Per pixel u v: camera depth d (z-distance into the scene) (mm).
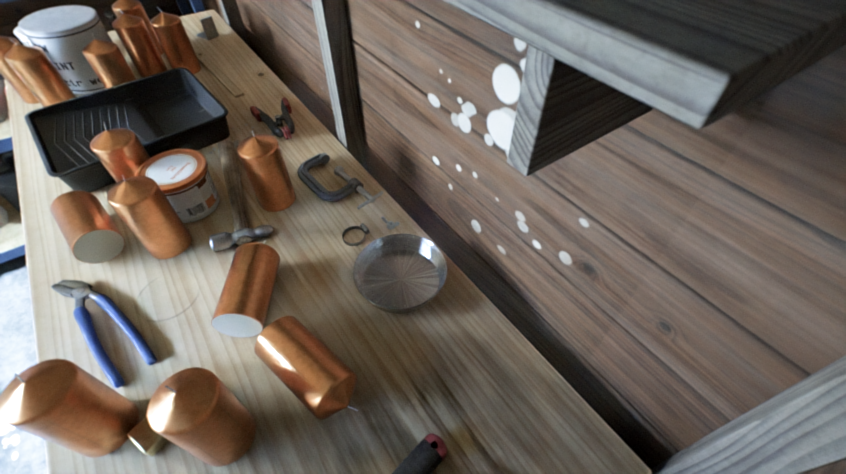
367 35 719
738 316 378
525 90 230
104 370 583
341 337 628
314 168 891
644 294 457
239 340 626
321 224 782
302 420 550
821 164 281
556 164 480
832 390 297
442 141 667
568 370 657
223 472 511
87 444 493
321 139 959
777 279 336
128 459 522
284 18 1033
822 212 292
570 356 635
